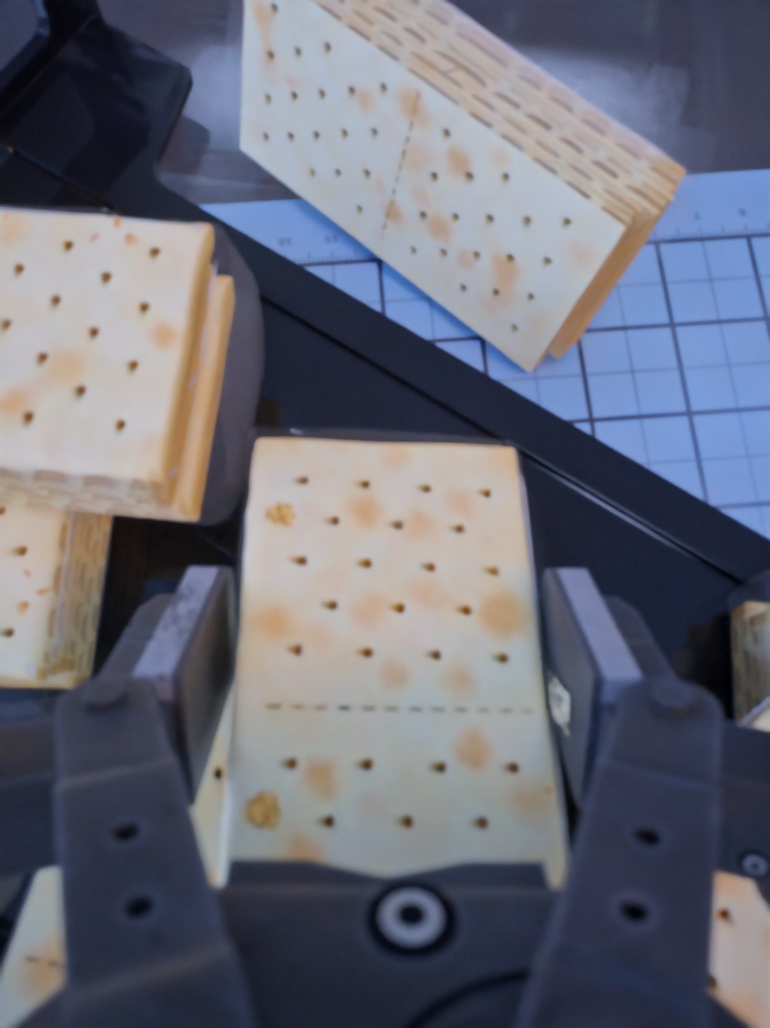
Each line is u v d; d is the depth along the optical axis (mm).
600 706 111
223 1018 55
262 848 116
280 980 67
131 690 104
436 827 121
